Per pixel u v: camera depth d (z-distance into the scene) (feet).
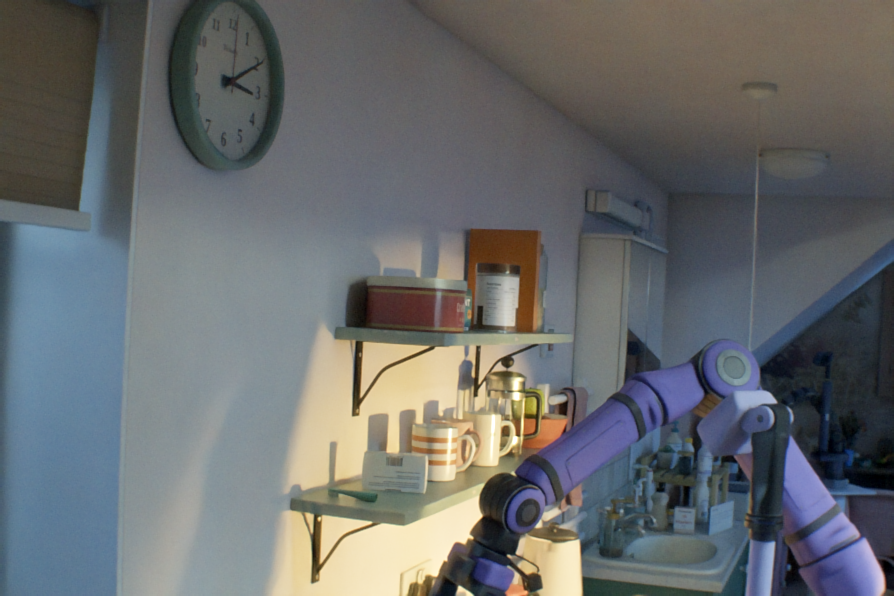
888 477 21.721
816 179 13.150
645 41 7.169
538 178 9.336
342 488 5.878
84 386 4.247
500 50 7.689
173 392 4.501
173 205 4.440
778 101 8.759
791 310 14.869
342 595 6.104
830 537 5.219
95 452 4.220
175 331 4.497
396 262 6.608
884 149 10.621
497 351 8.510
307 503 5.450
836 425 17.923
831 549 5.198
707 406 5.528
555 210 9.887
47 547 4.306
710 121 9.870
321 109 5.609
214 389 4.796
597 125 10.481
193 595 4.684
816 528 5.242
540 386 9.021
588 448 5.156
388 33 6.330
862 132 9.810
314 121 5.545
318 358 5.717
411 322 5.798
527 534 8.187
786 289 14.903
